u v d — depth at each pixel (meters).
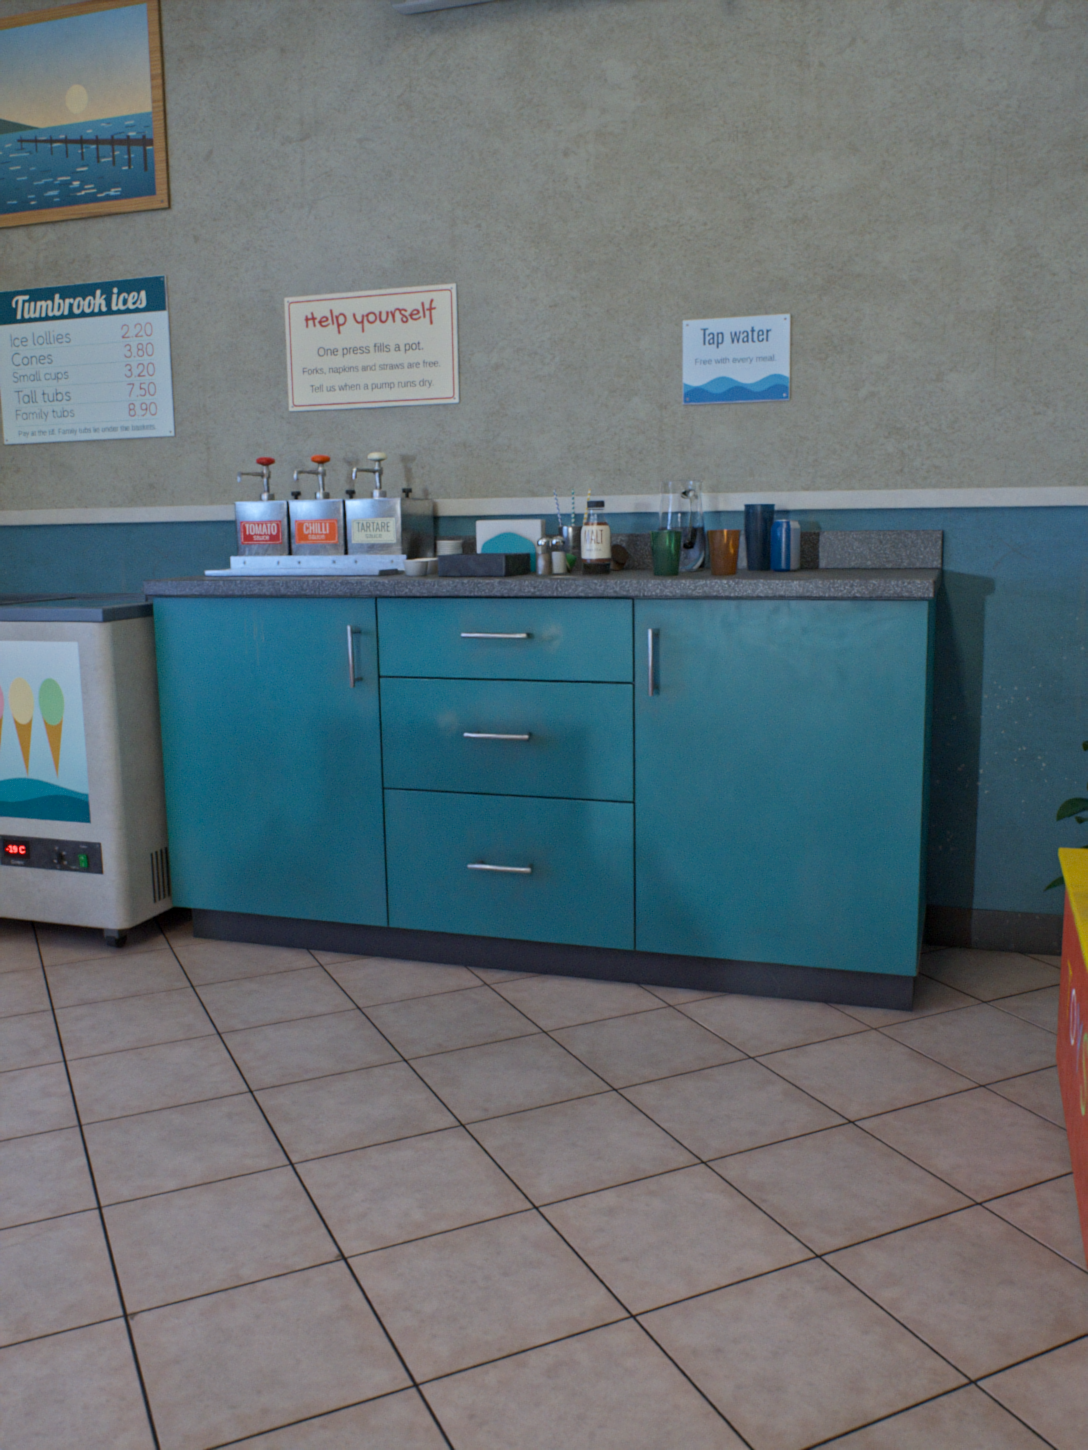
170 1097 2.317
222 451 3.501
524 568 2.930
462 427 3.266
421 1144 2.129
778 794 2.615
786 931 2.655
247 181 3.351
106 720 2.976
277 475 3.458
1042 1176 1.986
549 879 2.810
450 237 3.197
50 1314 1.671
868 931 2.600
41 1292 1.720
